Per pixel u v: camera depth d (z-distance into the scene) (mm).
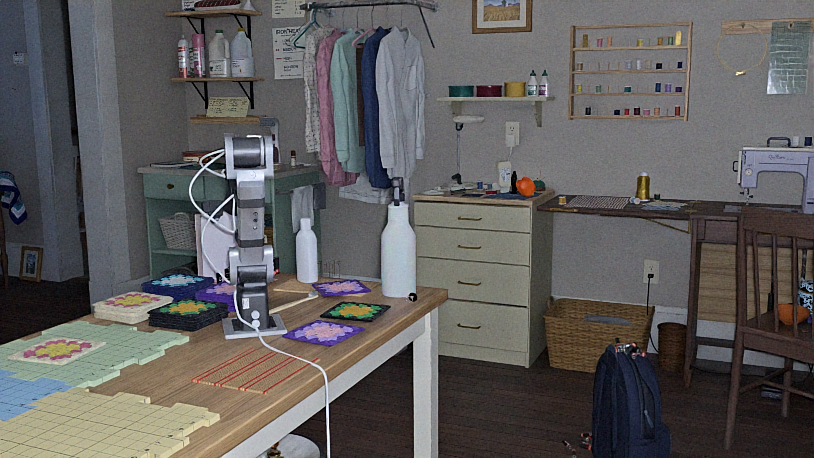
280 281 2157
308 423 3062
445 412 3157
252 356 1542
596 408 2646
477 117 3566
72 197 5386
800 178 3473
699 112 3593
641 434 2428
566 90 3814
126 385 1406
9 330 4269
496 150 4002
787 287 3519
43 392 1349
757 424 3020
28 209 5378
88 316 1836
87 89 4090
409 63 3844
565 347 3591
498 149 3997
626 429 2453
